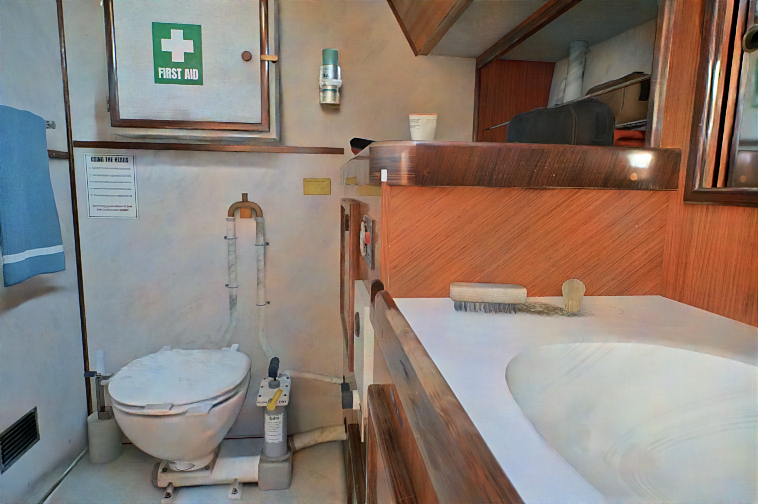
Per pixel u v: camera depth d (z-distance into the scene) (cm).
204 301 156.8
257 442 161.6
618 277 70.8
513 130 88.1
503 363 43.8
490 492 20.7
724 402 46.4
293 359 163.3
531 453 28.5
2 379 114.5
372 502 64.1
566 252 69.2
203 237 153.7
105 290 152.5
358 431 101.8
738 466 45.0
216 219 153.4
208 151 150.0
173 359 133.4
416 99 155.2
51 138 135.5
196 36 129.7
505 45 127.6
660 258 71.1
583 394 50.6
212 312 157.7
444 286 67.8
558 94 147.4
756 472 43.7
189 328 157.5
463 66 155.5
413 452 43.0
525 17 117.9
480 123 153.2
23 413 122.7
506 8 112.2
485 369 41.6
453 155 63.7
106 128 145.5
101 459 147.5
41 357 130.6
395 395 53.0
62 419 141.4
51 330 135.5
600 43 136.2
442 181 64.0
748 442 44.6
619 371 50.7
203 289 156.2
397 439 50.5
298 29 147.8
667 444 49.2
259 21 130.9
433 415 29.8
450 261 67.3
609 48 132.0
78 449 150.8
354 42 150.3
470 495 22.5
